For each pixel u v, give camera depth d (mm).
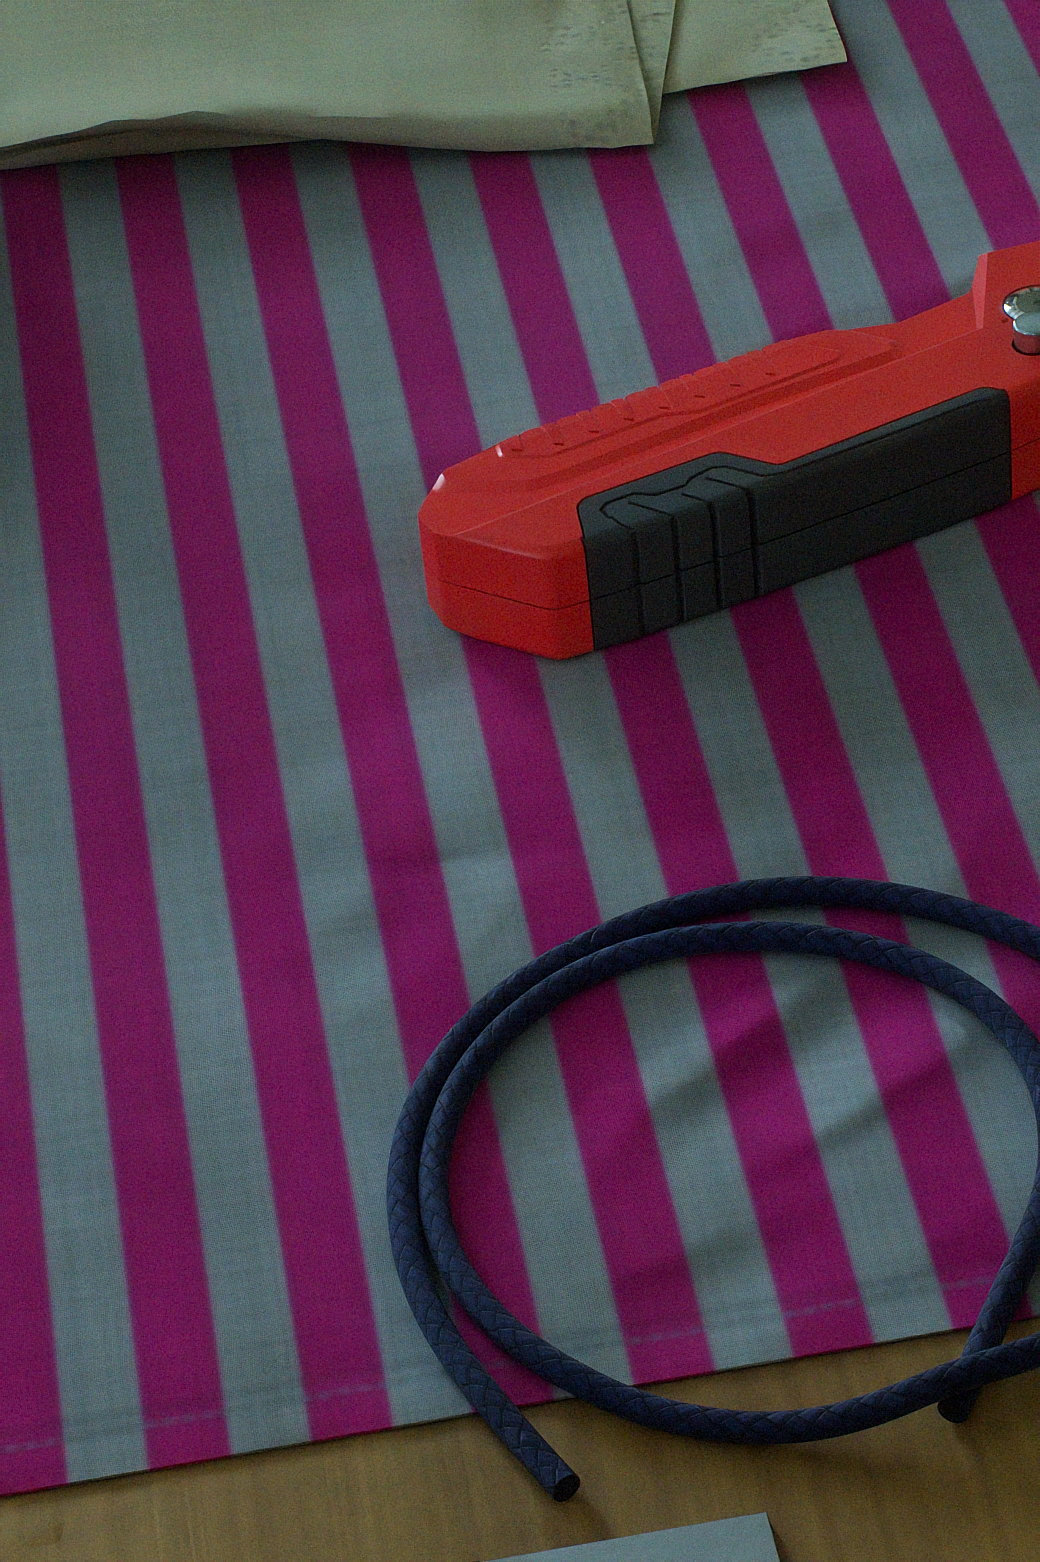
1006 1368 530
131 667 657
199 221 749
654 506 643
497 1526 526
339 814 627
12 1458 539
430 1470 534
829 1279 551
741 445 653
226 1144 578
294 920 611
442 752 636
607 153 755
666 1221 561
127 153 764
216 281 735
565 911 608
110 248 745
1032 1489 524
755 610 656
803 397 662
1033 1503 522
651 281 725
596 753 633
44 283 738
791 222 735
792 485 647
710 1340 545
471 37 780
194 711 648
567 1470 527
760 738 633
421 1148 572
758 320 713
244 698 649
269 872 619
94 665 658
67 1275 562
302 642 658
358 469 691
